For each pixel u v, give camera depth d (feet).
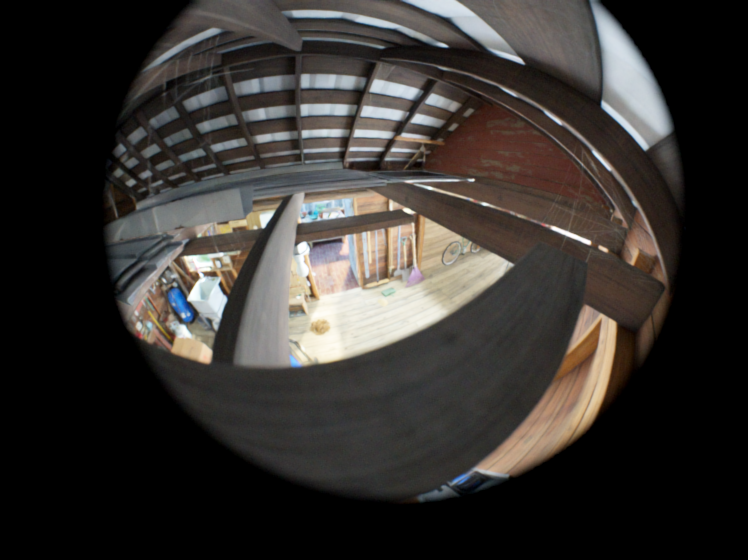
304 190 2.152
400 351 0.226
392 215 2.685
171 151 1.923
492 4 0.243
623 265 0.312
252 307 0.390
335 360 0.196
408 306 9.073
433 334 0.259
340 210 17.811
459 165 7.448
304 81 3.234
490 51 1.035
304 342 5.921
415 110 5.221
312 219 14.587
